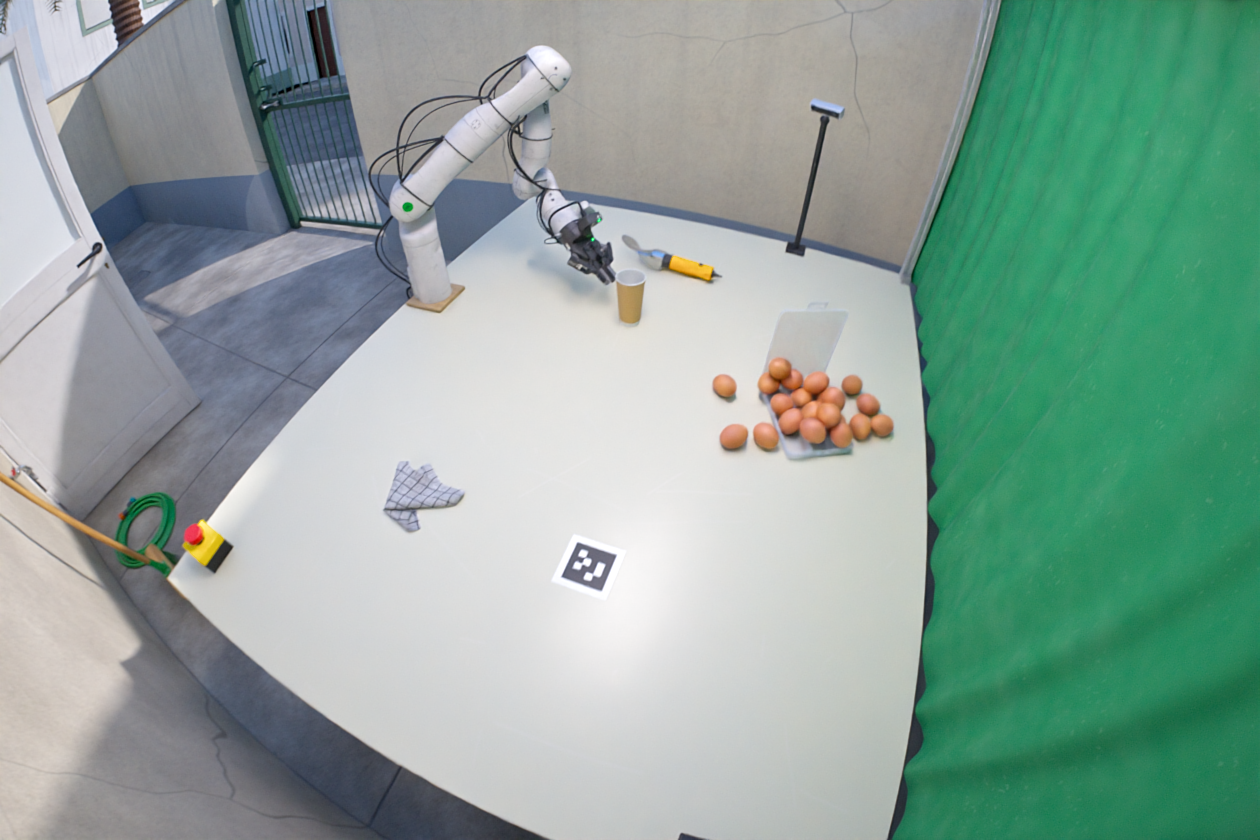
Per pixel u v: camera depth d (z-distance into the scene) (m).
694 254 1.389
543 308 1.199
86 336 1.278
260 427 1.872
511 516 0.817
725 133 1.704
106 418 1.479
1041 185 0.609
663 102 1.691
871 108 1.418
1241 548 0.171
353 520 0.794
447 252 2.700
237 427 1.867
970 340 0.842
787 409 0.944
